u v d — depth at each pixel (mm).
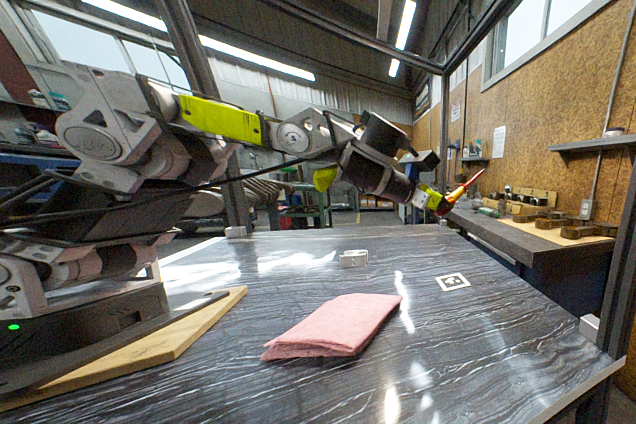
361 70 5257
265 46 4528
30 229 337
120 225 351
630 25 1135
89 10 3878
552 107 1588
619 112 1187
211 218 3359
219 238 874
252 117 306
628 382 1214
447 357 378
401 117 5873
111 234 353
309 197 5258
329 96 5070
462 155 2914
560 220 1149
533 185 1793
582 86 1374
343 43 5024
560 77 1520
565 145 1319
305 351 368
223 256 717
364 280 611
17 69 3777
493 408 305
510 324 474
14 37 3736
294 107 4829
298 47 4719
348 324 407
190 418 298
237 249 773
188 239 3009
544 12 1751
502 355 391
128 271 392
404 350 386
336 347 358
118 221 346
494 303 548
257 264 672
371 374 340
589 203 1295
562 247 818
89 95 296
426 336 421
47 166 2605
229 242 831
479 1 2484
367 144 321
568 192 1488
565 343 434
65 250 335
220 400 313
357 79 5221
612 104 1218
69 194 325
